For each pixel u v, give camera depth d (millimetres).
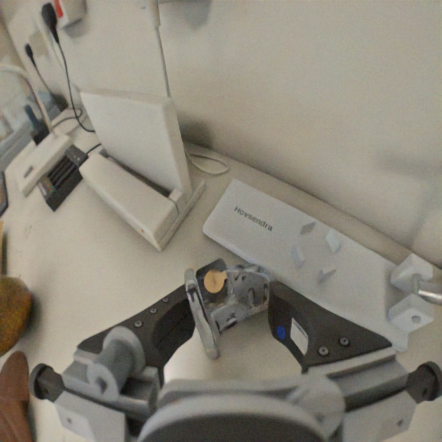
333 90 143
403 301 113
